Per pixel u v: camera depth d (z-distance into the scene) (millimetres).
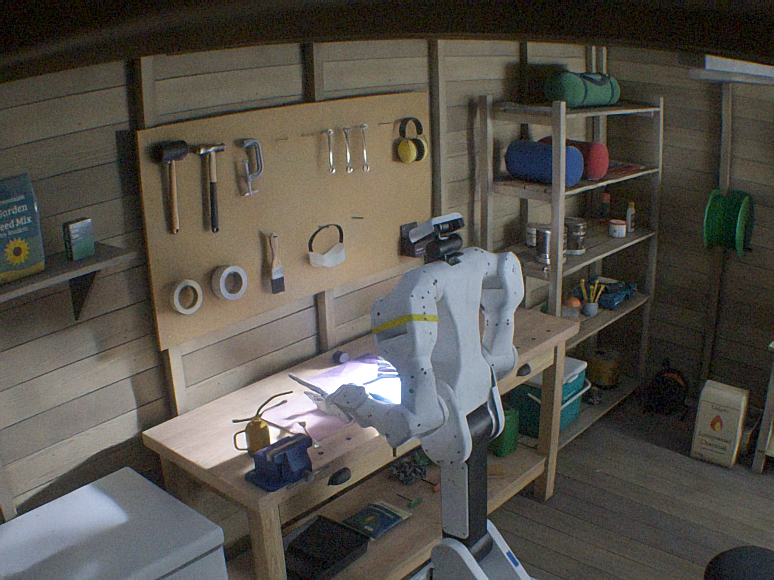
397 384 2856
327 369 3002
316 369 3005
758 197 3833
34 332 2230
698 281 4288
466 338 2124
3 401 2204
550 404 3515
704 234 3779
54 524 2165
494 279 2222
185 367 2719
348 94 2917
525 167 3515
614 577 3160
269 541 2346
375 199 3103
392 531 3144
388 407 2096
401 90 3126
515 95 3733
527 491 3812
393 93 3097
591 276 4685
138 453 2659
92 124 2169
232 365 2881
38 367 2273
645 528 3463
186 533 2135
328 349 3171
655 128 4027
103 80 2144
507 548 2440
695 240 4210
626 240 4059
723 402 3774
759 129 3675
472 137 3566
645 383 4771
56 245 2206
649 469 3931
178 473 2618
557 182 3324
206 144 2435
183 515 2217
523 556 3341
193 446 2487
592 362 4564
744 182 3861
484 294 2277
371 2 879
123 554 2041
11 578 1920
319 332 3170
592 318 4101
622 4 672
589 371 4625
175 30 1153
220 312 2686
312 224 2891
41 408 2317
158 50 1201
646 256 4477
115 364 2493
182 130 2349
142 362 2574
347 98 2840
